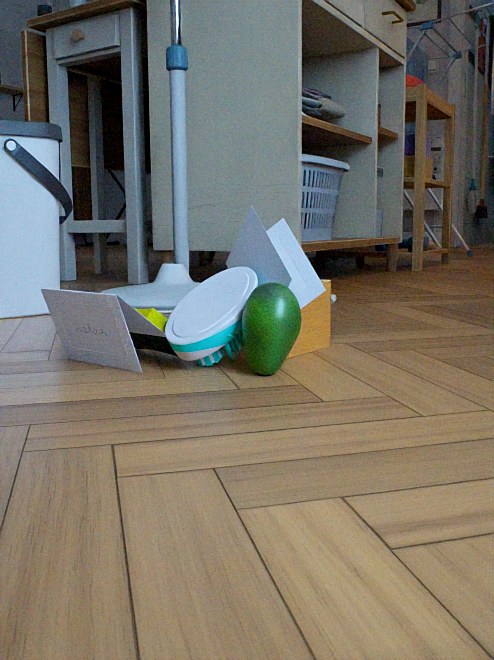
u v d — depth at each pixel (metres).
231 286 0.721
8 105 5.015
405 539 0.318
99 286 1.663
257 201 1.442
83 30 1.657
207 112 1.477
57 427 0.503
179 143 1.275
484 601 0.264
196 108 1.491
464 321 1.019
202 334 0.666
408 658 0.229
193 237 1.549
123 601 0.268
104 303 0.663
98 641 0.241
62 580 0.284
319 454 0.439
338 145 1.840
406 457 0.431
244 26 1.395
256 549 0.311
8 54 4.970
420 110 2.014
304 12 1.458
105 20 1.614
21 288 1.104
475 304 1.229
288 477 0.400
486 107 4.352
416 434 0.478
